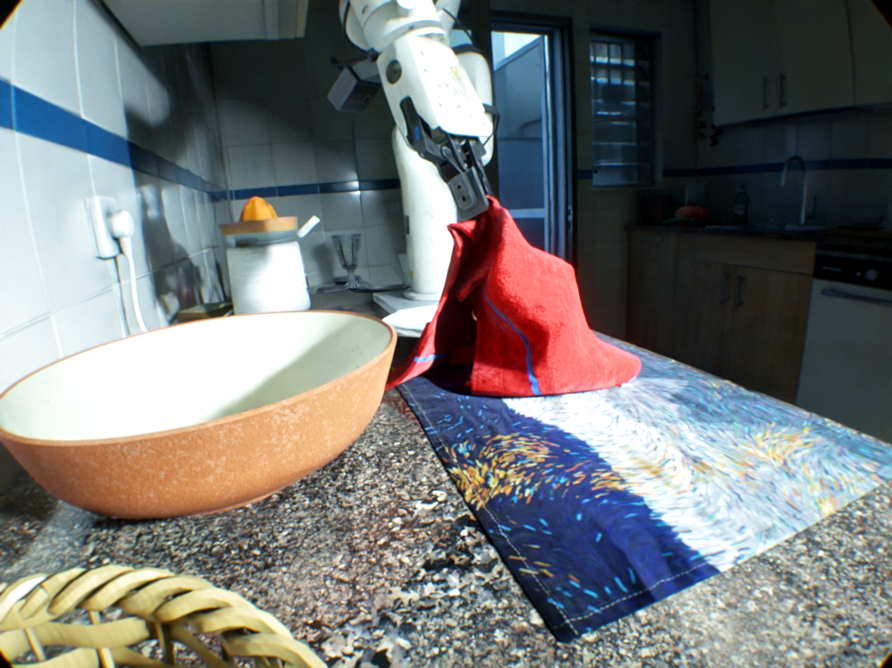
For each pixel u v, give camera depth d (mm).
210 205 1601
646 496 267
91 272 553
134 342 392
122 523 270
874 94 1606
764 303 2085
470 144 453
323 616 200
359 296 1005
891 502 229
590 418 370
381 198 2399
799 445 300
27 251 403
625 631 181
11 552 237
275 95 2121
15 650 120
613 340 570
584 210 2799
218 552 244
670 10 2662
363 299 966
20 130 395
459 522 260
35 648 123
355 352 404
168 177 1025
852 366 1709
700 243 2395
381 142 2332
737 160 2686
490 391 418
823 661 149
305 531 260
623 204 2876
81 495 213
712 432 331
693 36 2756
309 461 255
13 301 371
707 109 2786
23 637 123
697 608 187
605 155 2890
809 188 2289
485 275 414
